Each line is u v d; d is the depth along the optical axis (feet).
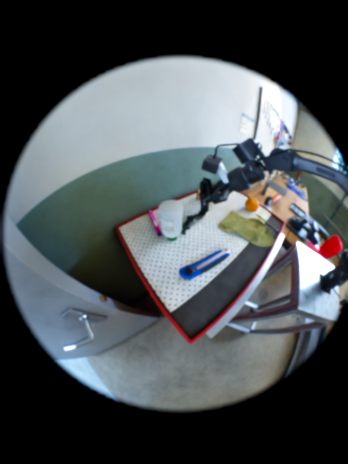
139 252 1.184
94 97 0.327
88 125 0.503
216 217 1.558
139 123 0.772
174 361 2.205
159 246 1.240
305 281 0.781
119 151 0.867
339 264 0.476
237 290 0.935
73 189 0.780
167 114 0.834
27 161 0.252
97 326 0.805
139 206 1.462
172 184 1.569
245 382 1.302
